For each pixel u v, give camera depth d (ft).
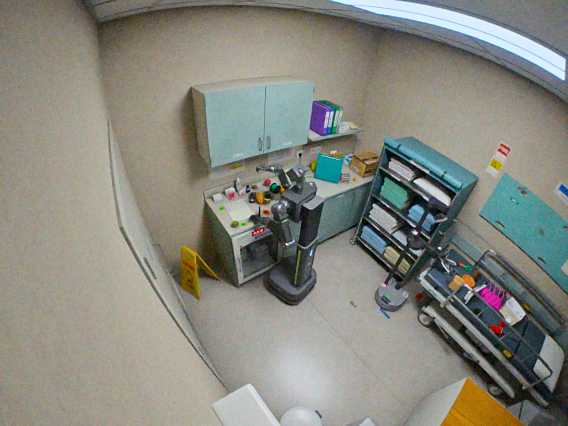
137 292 1.474
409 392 7.183
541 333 6.236
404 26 4.874
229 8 4.543
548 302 6.076
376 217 9.925
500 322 6.461
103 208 1.350
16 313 0.231
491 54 3.667
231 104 5.550
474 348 7.254
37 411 0.169
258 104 5.995
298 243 7.334
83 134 1.207
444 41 5.366
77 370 0.359
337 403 6.861
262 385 7.040
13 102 0.283
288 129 7.146
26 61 0.308
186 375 1.689
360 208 11.364
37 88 0.439
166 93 5.232
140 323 1.162
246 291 9.326
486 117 6.230
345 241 11.720
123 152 5.462
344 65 7.857
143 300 1.561
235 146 6.450
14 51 0.214
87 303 0.587
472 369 7.749
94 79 2.197
